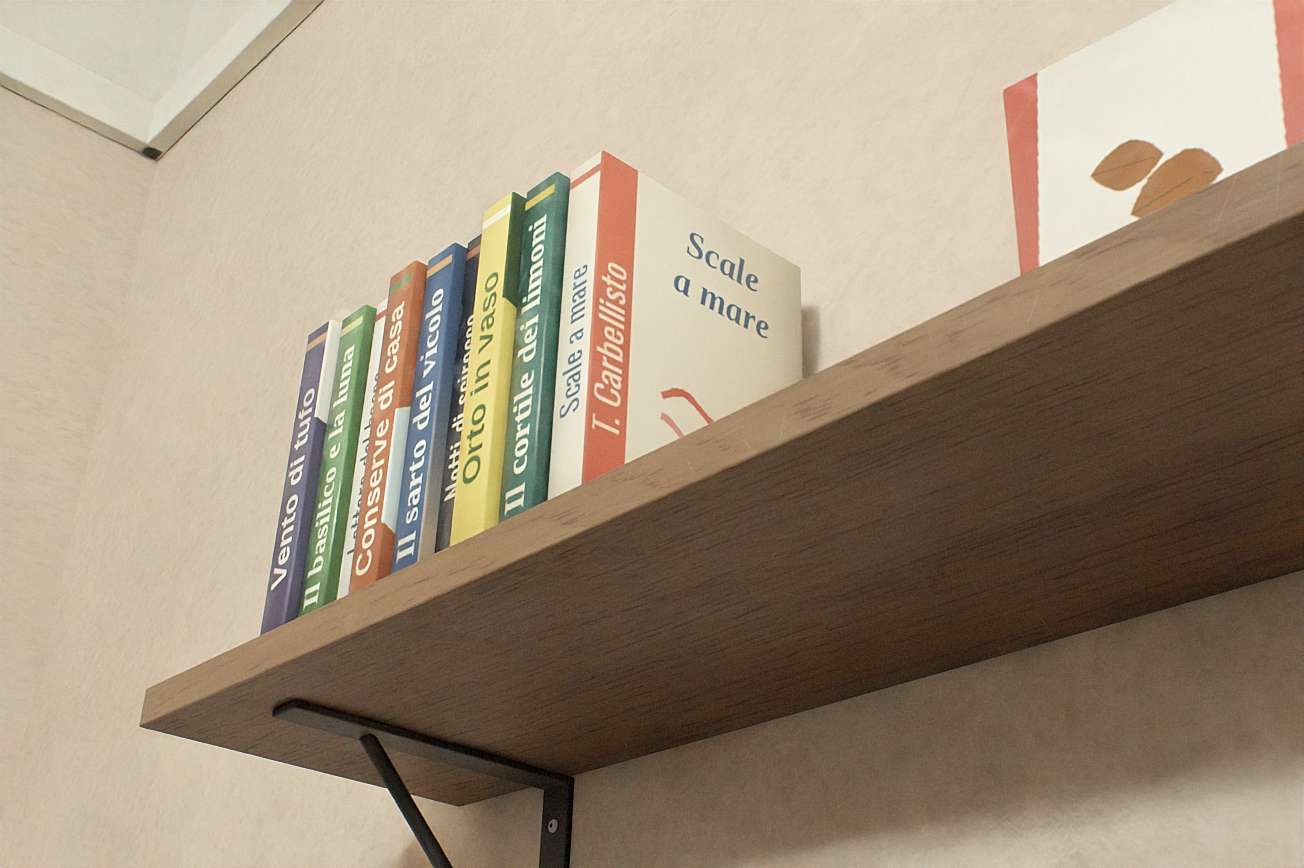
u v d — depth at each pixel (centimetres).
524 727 74.5
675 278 71.4
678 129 96.4
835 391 46.9
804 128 86.6
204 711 74.2
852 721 68.7
